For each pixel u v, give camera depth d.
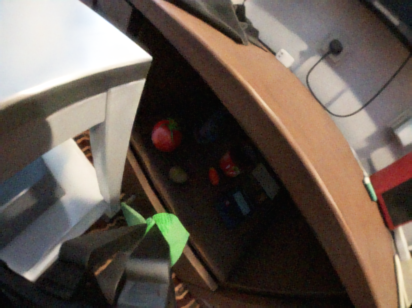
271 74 0.161
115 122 0.104
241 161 0.322
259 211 0.378
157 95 0.334
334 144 0.169
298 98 0.176
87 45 0.062
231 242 0.292
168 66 0.278
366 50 0.257
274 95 0.113
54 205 0.202
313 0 0.293
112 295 0.065
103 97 0.077
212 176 0.336
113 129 0.109
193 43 0.110
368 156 0.328
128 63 0.073
